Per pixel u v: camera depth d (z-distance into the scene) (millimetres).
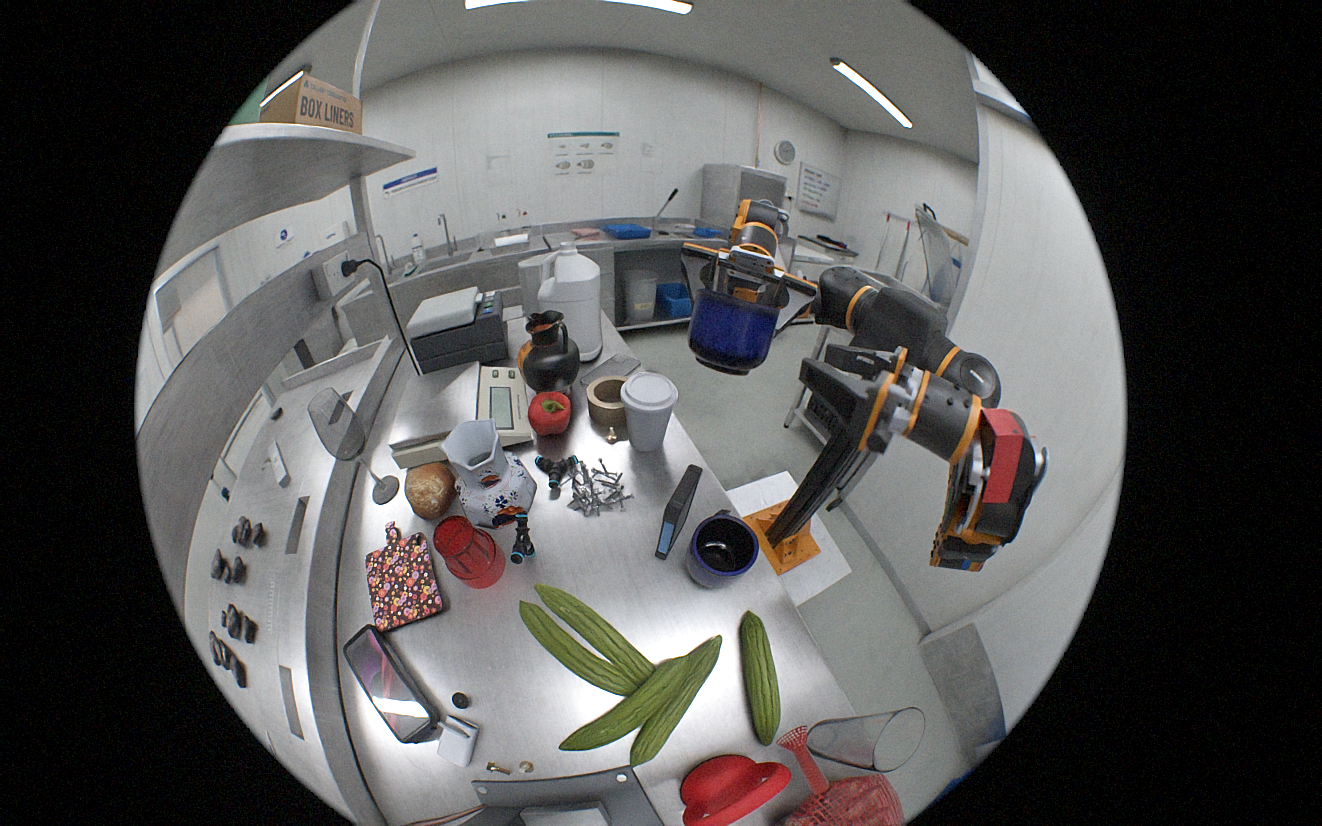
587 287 629
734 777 143
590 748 189
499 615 326
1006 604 309
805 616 1002
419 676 234
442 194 1726
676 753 196
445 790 103
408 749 138
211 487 430
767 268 334
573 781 156
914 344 311
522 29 752
